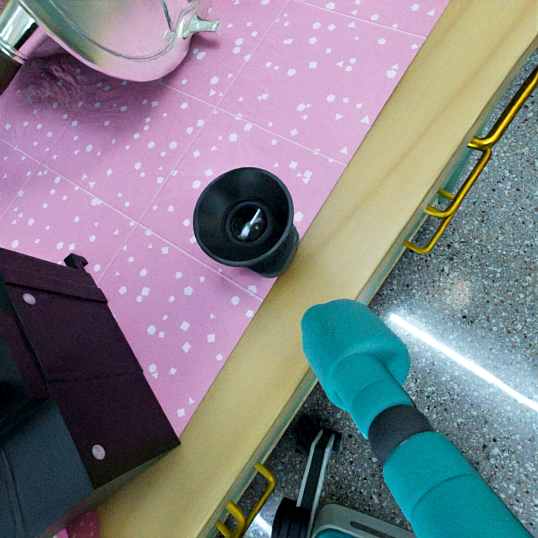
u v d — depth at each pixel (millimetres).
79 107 233
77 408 127
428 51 188
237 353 172
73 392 130
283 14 214
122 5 177
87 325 163
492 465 903
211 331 177
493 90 176
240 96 207
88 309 172
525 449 898
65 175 223
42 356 128
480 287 1006
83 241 208
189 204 197
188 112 213
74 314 160
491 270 1011
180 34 208
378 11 200
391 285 1061
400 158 178
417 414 70
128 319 189
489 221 1043
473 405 942
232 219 146
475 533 52
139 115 220
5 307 133
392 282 1062
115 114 225
